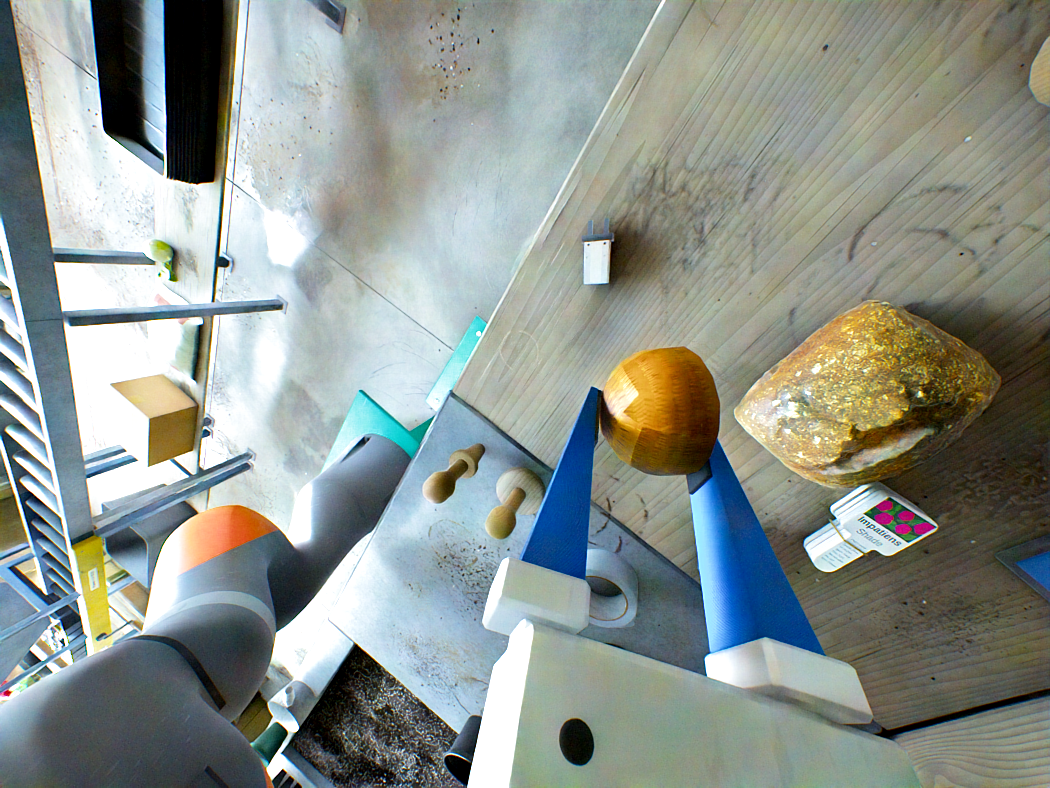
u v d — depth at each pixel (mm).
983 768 412
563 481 119
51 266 1040
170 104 1058
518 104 1119
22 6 1690
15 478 1623
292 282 1698
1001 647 410
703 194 361
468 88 1153
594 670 71
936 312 332
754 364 397
